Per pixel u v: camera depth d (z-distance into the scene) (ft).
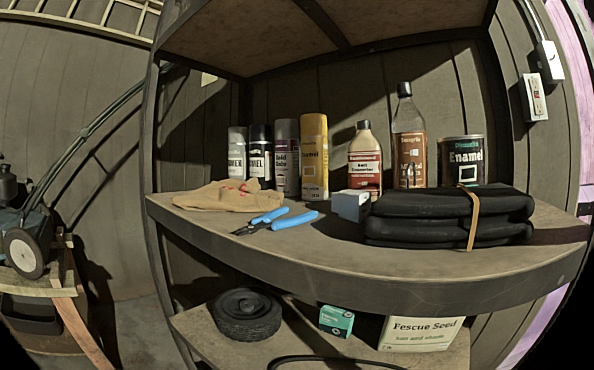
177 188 3.701
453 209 0.447
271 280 0.624
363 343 1.072
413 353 0.738
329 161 1.923
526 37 0.701
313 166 1.513
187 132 3.550
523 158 0.809
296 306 1.803
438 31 1.300
